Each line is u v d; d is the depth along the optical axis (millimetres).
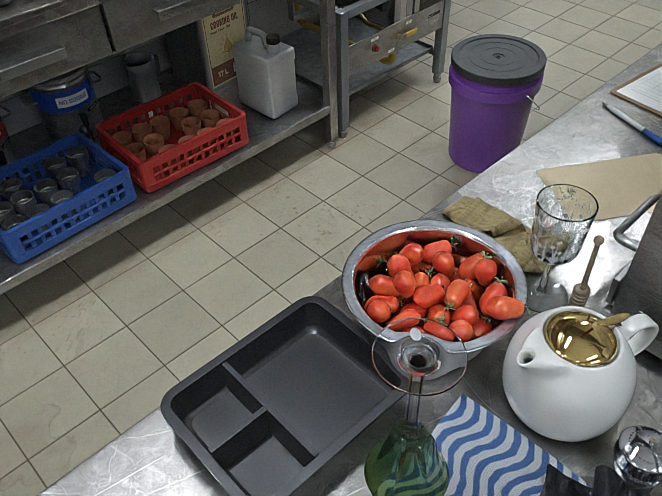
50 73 1586
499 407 704
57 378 1792
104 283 2047
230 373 698
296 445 647
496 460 660
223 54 2416
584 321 629
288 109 2348
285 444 669
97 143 2248
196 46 2346
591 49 3028
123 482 656
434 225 808
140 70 2338
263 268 2072
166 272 2072
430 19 2587
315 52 2777
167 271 2075
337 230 2190
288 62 2235
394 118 2667
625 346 625
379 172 2412
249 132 2270
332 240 2156
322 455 624
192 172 2114
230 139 2188
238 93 2374
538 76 2130
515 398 658
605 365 608
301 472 613
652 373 730
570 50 3028
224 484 607
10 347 1875
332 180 2386
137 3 1654
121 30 1659
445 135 2569
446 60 2998
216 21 2322
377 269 808
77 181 1970
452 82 2218
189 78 2498
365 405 707
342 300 821
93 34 1613
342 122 2510
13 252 1790
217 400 717
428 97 2774
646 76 1179
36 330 1917
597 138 1054
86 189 1872
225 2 1838
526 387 634
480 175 995
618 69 2890
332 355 756
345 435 639
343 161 2467
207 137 2069
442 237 811
